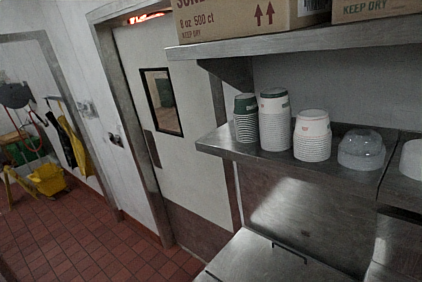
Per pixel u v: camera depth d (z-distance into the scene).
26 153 4.448
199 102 1.376
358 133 0.753
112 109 1.934
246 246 1.209
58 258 2.590
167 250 2.456
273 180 1.088
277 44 0.511
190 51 0.685
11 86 3.374
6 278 2.201
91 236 2.817
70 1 1.658
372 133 0.727
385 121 0.712
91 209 3.296
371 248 0.904
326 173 0.609
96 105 2.119
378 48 0.652
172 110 7.098
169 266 2.281
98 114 2.174
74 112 2.373
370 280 0.884
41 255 2.670
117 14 1.360
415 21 0.359
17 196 3.941
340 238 0.978
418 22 0.358
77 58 1.973
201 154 1.572
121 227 2.875
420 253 0.734
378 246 0.821
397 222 0.682
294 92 0.862
